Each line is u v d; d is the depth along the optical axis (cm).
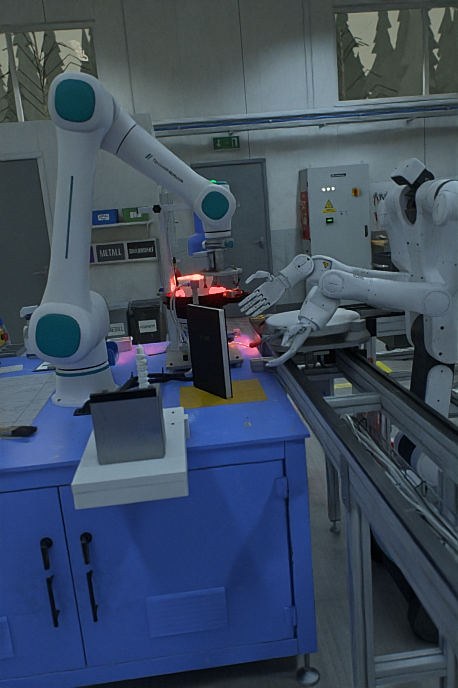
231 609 169.4
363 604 136.3
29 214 549.4
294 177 780.9
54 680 168.7
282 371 206.0
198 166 760.5
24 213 548.7
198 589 167.0
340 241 756.2
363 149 781.9
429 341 183.7
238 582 167.8
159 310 554.7
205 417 178.4
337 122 747.1
